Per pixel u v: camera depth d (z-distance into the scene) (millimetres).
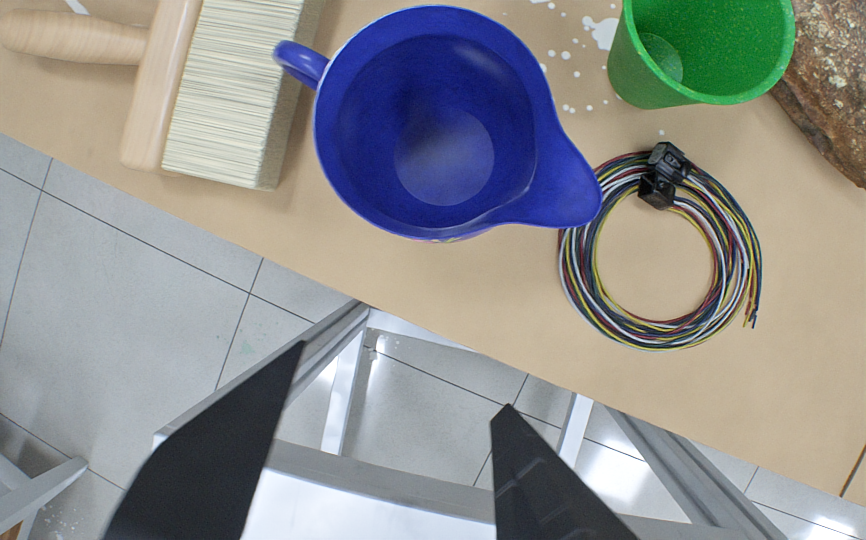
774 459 344
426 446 1173
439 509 344
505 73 275
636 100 303
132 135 290
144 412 1190
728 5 256
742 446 344
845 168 306
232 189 341
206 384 1179
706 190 322
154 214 1153
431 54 282
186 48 290
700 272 336
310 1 300
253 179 297
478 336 343
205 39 289
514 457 145
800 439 342
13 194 1162
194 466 85
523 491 143
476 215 317
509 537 136
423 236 219
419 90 316
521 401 1159
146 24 334
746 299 336
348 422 1174
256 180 298
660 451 587
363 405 1170
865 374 337
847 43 252
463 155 331
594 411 1156
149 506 73
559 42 328
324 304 1156
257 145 295
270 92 292
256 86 292
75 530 1225
